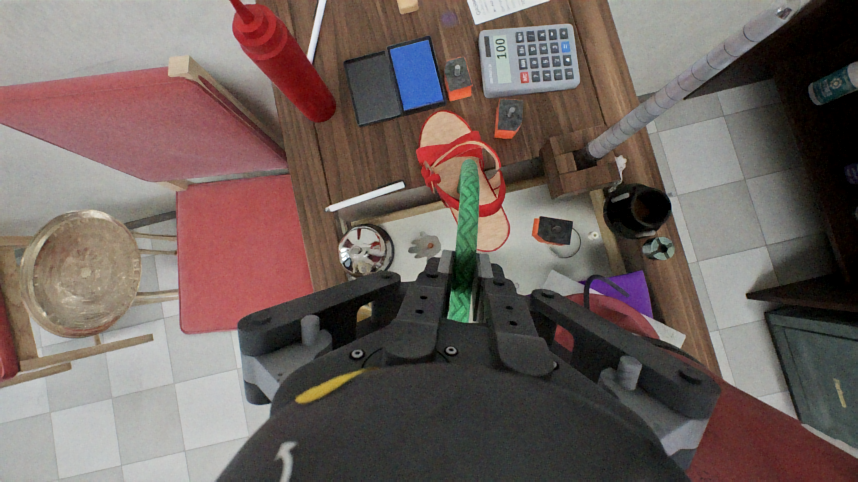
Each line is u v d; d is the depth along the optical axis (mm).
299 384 67
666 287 447
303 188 482
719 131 1371
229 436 1365
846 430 1060
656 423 72
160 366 1402
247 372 85
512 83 461
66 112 550
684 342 441
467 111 479
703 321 442
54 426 1403
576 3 485
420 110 476
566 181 415
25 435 1405
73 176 910
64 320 957
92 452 1386
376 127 484
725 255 1331
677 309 444
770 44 1045
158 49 566
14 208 1014
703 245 1338
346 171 481
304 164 485
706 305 1319
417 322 79
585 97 473
